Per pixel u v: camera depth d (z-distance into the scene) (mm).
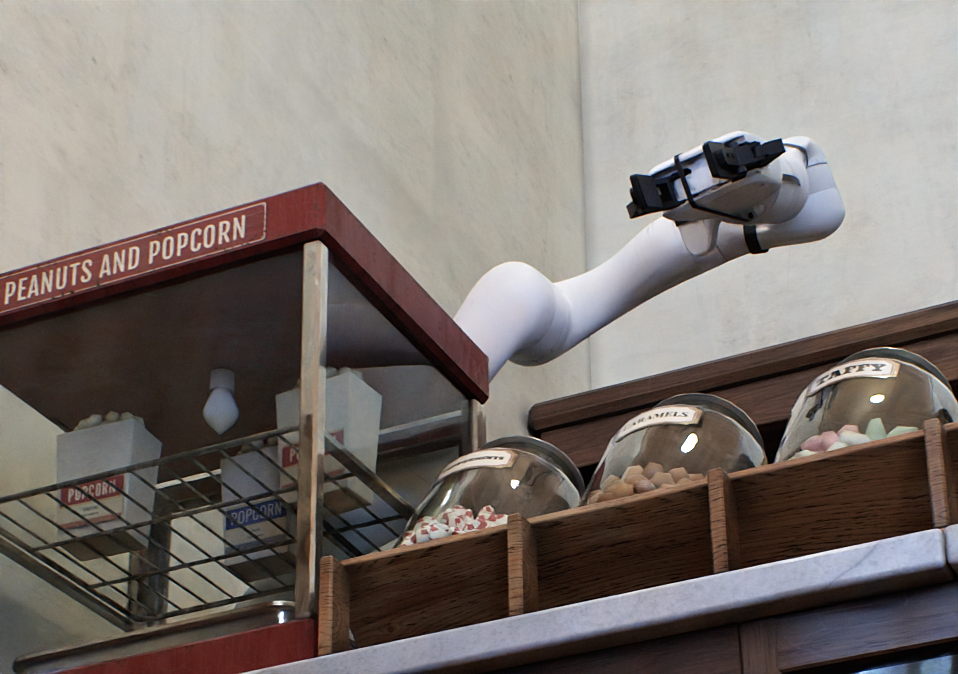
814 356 3676
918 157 4103
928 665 1750
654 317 4207
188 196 2945
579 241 4302
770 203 2161
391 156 3569
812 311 4071
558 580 1824
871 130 4167
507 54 4141
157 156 2893
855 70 4232
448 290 3673
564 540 1805
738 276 4165
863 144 4162
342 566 1864
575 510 1796
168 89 2954
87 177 2728
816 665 1631
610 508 1782
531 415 3860
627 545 1794
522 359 2420
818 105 4237
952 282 3976
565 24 4476
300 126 3291
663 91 4400
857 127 4182
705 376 3742
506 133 4057
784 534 1757
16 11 2660
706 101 4348
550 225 4173
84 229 2699
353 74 3498
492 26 4098
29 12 2685
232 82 3123
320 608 1835
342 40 3486
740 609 1650
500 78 4084
